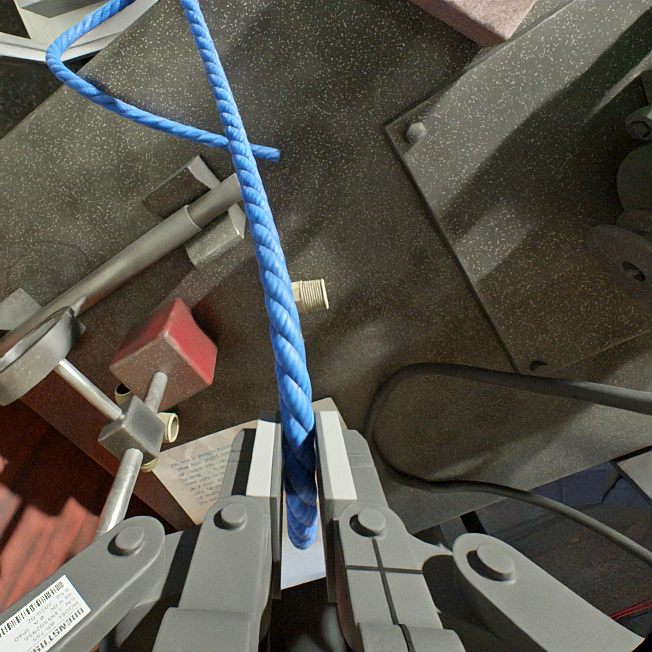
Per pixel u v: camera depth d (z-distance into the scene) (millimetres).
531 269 294
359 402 362
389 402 362
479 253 289
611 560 1654
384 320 327
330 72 254
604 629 50
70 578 61
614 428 370
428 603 55
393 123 254
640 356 338
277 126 267
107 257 307
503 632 53
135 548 64
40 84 956
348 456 94
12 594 320
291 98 260
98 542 67
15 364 176
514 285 300
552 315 310
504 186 270
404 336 333
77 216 294
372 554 62
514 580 58
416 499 413
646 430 371
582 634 50
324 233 297
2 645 52
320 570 462
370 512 69
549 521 1566
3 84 957
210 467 397
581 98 247
